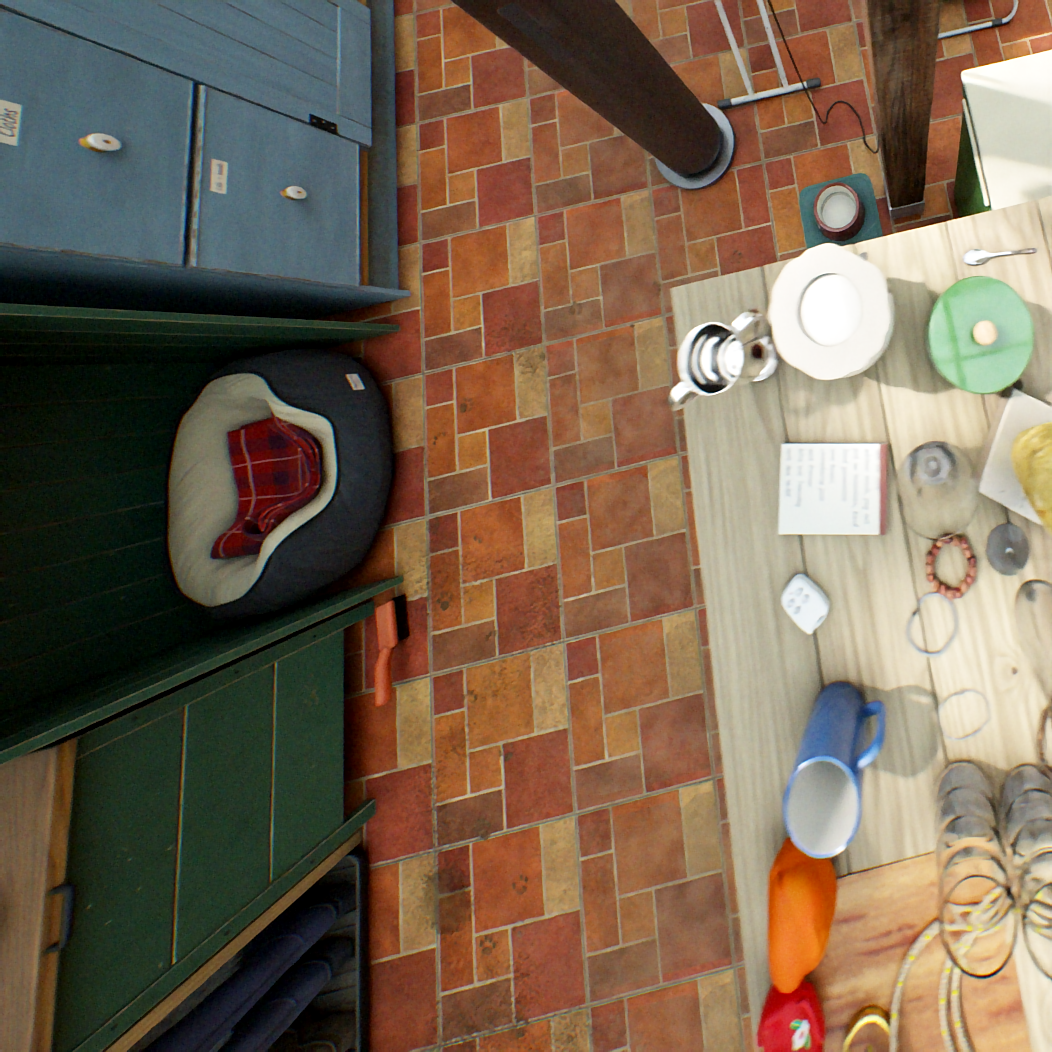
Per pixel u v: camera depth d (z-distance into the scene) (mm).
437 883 1089
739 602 473
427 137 1390
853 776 366
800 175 1348
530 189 1358
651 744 1127
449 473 1237
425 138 1390
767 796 445
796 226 1324
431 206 1355
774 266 527
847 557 477
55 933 710
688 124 1144
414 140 1389
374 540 1213
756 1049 415
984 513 481
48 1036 691
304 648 1050
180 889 835
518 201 1352
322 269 1111
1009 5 1420
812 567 476
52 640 903
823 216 1314
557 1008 1048
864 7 536
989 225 529
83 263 804
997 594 469
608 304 1299
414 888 1090
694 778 1114
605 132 1381
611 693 1146
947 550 476
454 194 1360
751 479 491
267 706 979
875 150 1355
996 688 456
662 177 1355
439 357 1285
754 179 1349
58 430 951
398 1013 1052
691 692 1143
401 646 1172
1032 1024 414
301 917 1017
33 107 765
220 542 1041
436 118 1402
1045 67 824
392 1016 1052
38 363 936
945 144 1354
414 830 1108
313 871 1020
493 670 1159
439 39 1441
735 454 495
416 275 1324
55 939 709
